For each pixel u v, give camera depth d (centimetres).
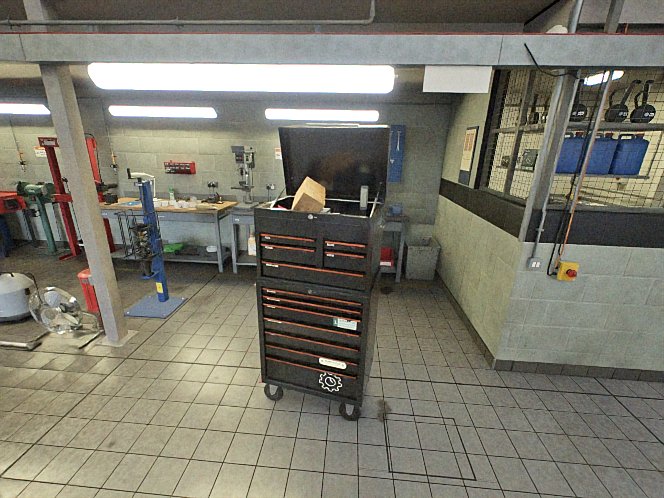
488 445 191.2
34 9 196.6
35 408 208.8
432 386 237.6
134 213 418.3
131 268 441.5
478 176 312.7
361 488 165.2
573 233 215.5
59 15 232.1
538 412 216.4
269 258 180.4
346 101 412.8
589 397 231.0
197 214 409.0
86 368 246.5
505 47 171.6
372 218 153.3
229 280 411.4
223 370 248.3
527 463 180.8
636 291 225.6
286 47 180.1
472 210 316.5
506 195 260.4
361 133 182.7
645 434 201.6
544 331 241.9
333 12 214.1
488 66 176.9
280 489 163.7
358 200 198.4
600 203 373.8
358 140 185.4
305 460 179.1
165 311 329.9
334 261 168.9
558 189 427.7
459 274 344.3
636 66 170.2
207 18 230.3
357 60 179.4
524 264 225.6
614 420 211.5
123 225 498.3
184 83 179.7
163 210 410.1
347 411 202.0
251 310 338.8
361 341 177.0
